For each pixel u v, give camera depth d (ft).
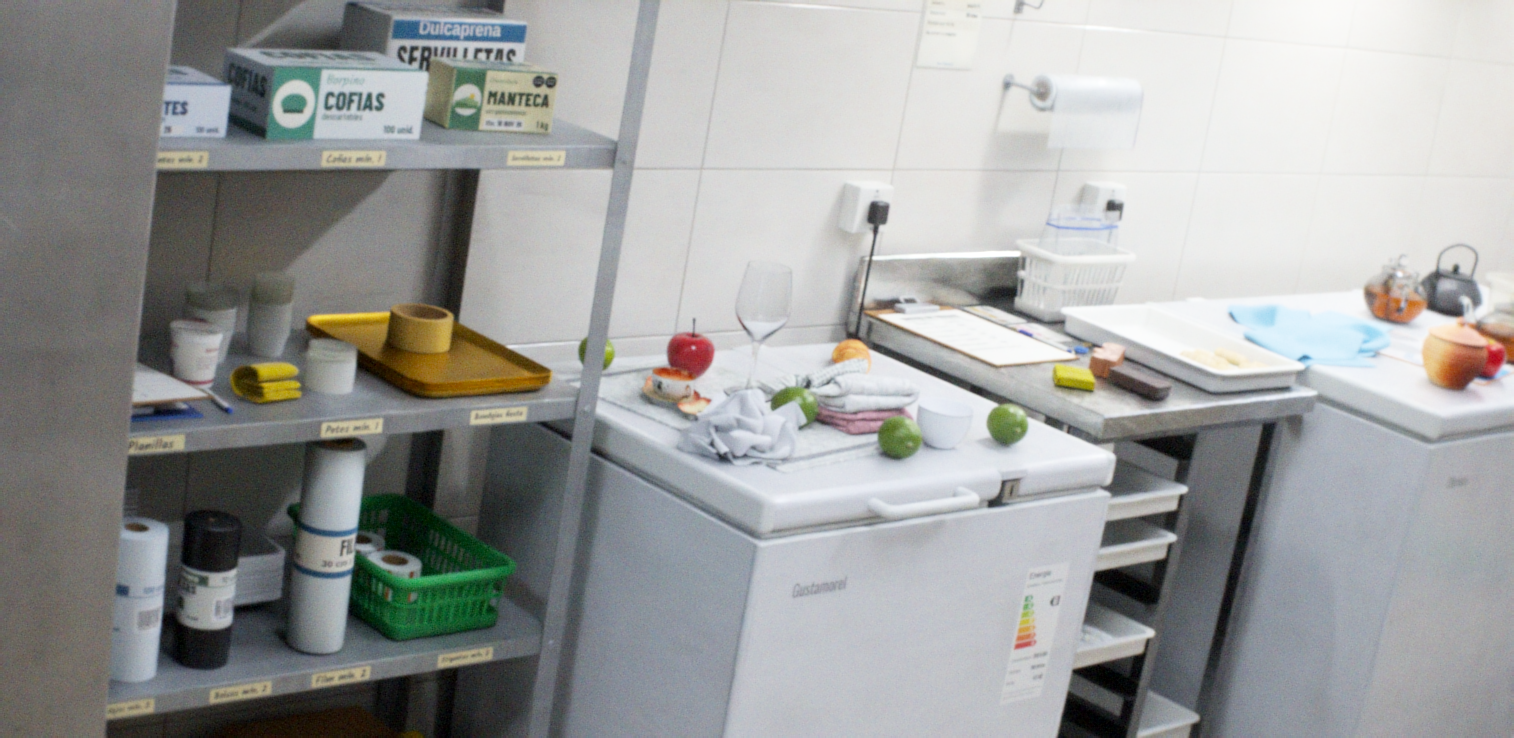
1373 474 13.856
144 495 11.030
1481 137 18.206
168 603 10.516
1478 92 17.980
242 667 10.265
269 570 10.838
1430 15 17.189
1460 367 14.018
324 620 10.492
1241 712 14.657
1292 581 14.329
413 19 10.574
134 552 9.732
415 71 9.930
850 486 10.902
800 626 10.895
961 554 11.530
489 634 11.139
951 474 11.355
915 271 14.052
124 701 9.744
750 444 10.891
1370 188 17.301
